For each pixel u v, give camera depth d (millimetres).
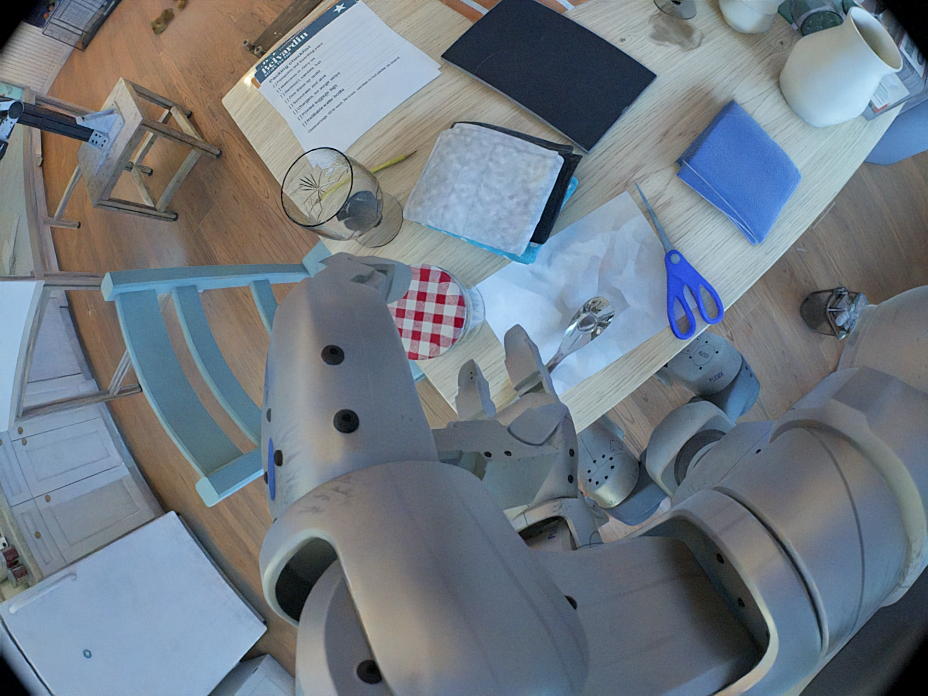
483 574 55
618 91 410
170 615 1119
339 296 116
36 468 1036
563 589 65
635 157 426
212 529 1580
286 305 116
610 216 441
